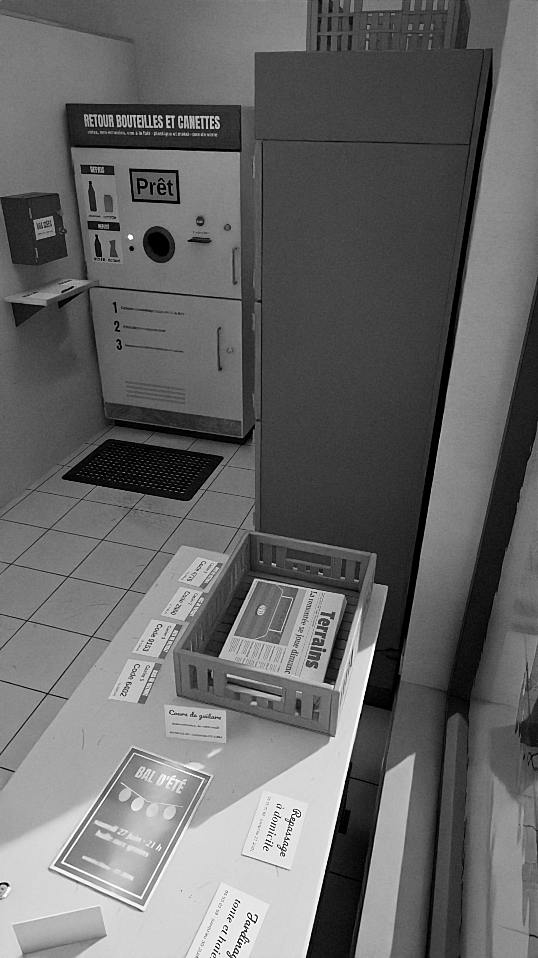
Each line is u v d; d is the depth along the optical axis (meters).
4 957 0.803
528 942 1.587
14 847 0.924
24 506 3.327
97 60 3.493
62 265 3.481
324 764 1.050
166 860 0.908
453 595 1.658
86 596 2.710
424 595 1.685
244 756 1.061
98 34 3.465
